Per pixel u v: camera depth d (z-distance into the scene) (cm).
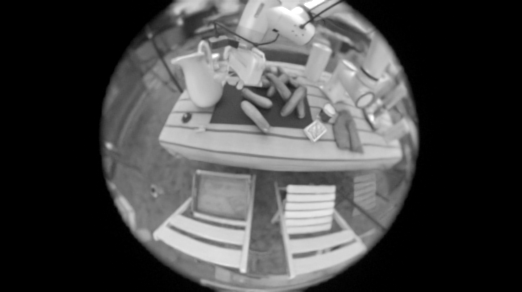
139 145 113.3
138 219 56.8
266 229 79.9
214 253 20.3
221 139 38.9
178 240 20.3
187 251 17.1
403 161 92.8
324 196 55.4
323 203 53.4
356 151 33.4
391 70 380.5
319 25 224.6
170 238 19.2
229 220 50.0
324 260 16.9
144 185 86.6
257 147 37.4
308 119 43.2
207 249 21.3
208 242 60.7
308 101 48.3
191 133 40.1
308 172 104.7
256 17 13.4
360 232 60.3
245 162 40.5
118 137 68.7
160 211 76.0
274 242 72.5
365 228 60.2
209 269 47.2
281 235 76.2
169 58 284.8
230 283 38.0
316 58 42.8
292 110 40.7
